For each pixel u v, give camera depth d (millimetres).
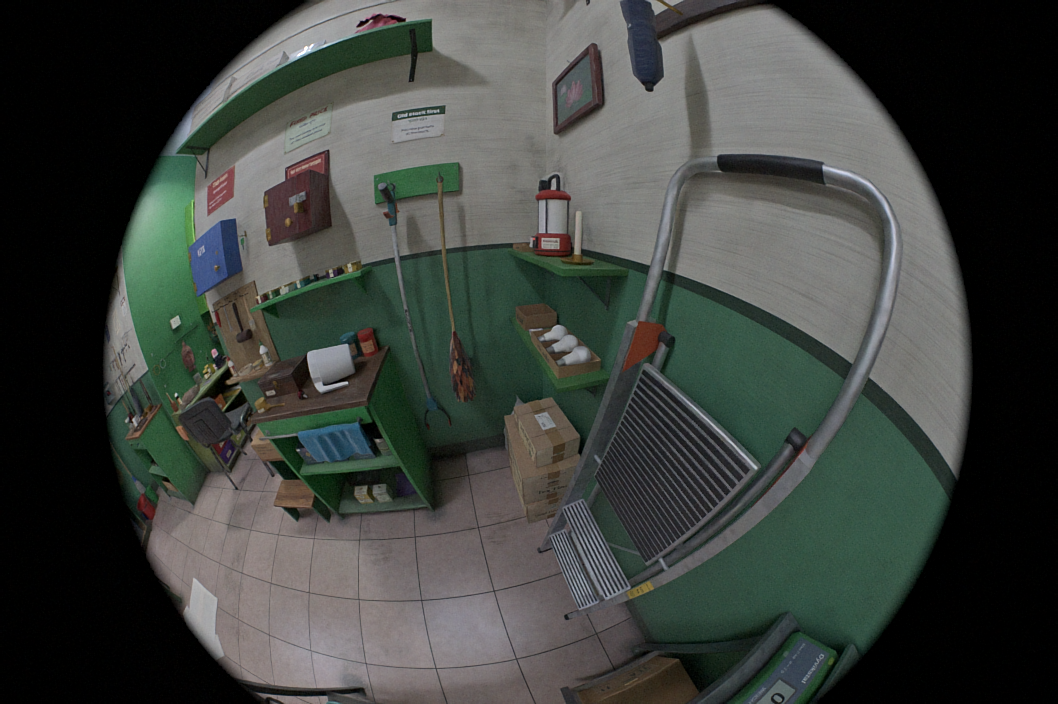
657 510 365
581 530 621
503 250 933
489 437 1447
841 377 137
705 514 271
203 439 502
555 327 821
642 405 424
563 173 676
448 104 525
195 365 716
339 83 267
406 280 863
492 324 1090
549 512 1061
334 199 577
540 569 871
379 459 863
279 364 666
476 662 468
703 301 346
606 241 572
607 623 626
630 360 449
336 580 628
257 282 560
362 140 491
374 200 651
